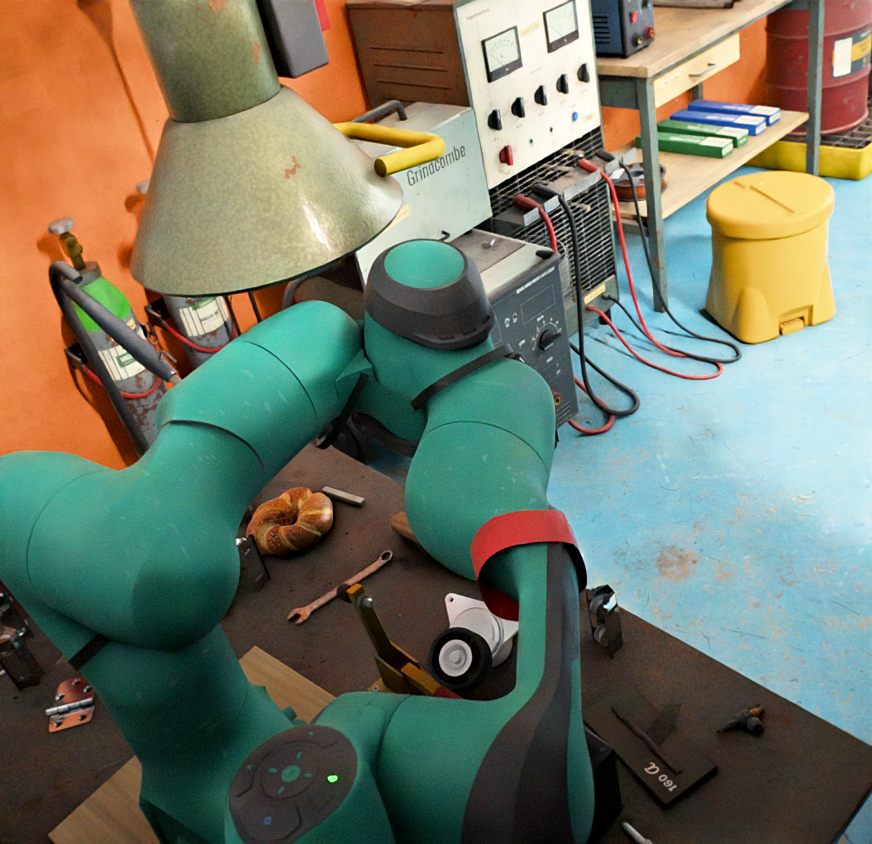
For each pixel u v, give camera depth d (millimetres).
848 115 3626
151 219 844
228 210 800
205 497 667
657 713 874
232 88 793
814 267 2719
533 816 498
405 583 1092
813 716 848
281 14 806
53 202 2186
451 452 702
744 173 3831
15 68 2043
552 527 648
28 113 2089
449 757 523
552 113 2575
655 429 2603
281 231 802
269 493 1287
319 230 811
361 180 852
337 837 455
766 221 2608
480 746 522
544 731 521
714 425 2565
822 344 2766
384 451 2779
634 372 2846
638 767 834
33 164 2130
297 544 1159
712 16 2891
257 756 493
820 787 793
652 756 839
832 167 3611
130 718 740
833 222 3348
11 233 2145
